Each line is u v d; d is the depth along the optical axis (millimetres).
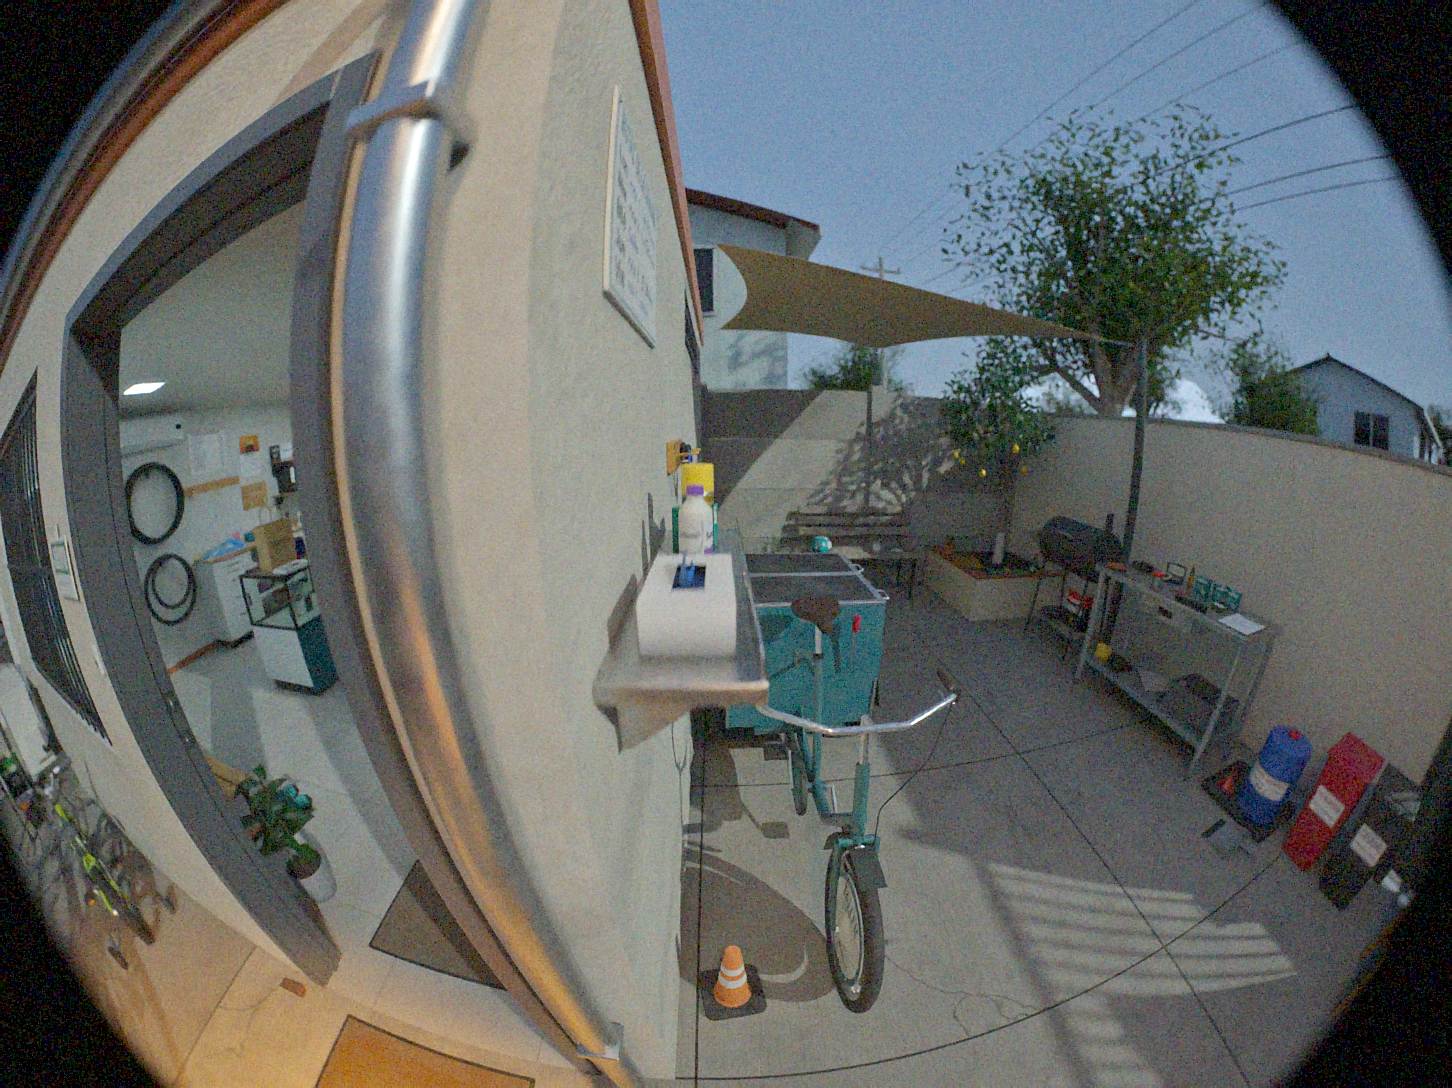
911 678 3030
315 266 279
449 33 179
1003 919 1210
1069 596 3121
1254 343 3319
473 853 358
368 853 1418
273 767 1724
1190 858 1117
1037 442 3546
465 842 353
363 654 380
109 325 309
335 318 306
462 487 352
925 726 2492
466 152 273
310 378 308
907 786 2029
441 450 344
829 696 2082
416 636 302
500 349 325
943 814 1813
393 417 264
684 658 578
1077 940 1010
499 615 382
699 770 2228
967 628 3753
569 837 455
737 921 1374
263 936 696
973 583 3842
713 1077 785
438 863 463
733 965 985
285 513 3939
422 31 166
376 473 266
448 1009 866
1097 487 3339
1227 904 797
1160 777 1660
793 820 1879
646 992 626
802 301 2733
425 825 443
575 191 386
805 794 1613
